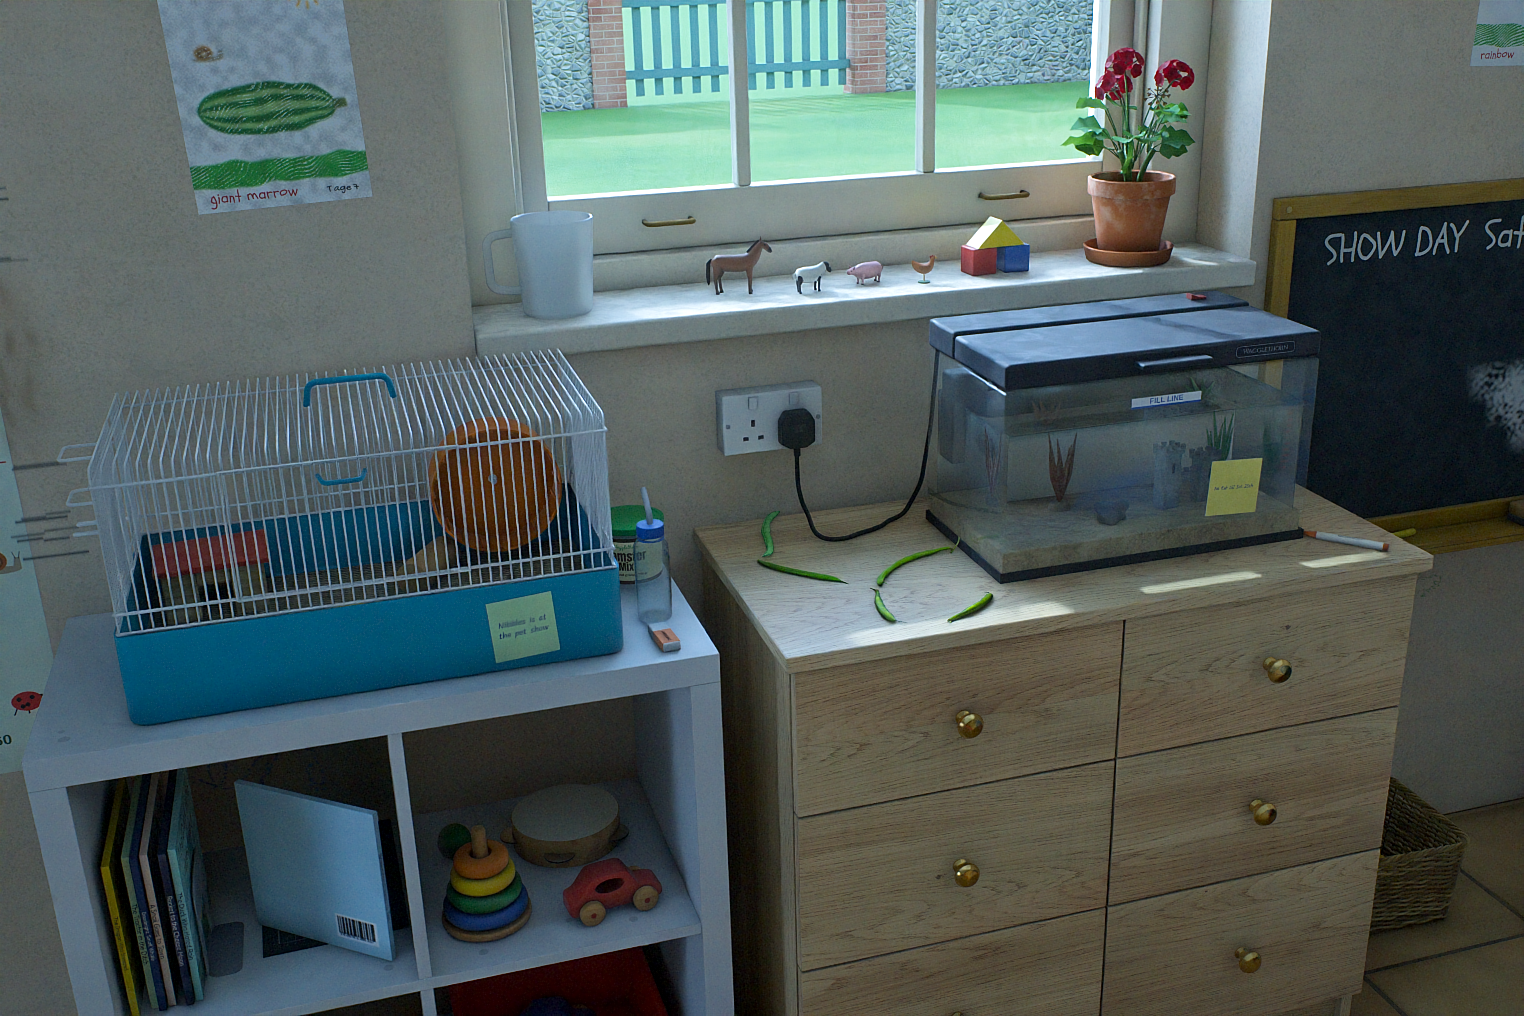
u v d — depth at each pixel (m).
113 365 1.898
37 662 1.991
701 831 1.889
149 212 1.852
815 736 1.833
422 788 2.213
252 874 1.926
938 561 2.033
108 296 1.870
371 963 1.877
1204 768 2.028
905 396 2.231
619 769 2.298
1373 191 2.325
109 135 1.812
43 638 1.983
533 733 2.236
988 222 2.265
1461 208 2.390
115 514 1.737
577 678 1.769
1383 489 2.529
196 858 1.886
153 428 1.937
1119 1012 2.130
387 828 2.160
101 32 1.773
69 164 1.809
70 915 1.685
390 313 1.976
